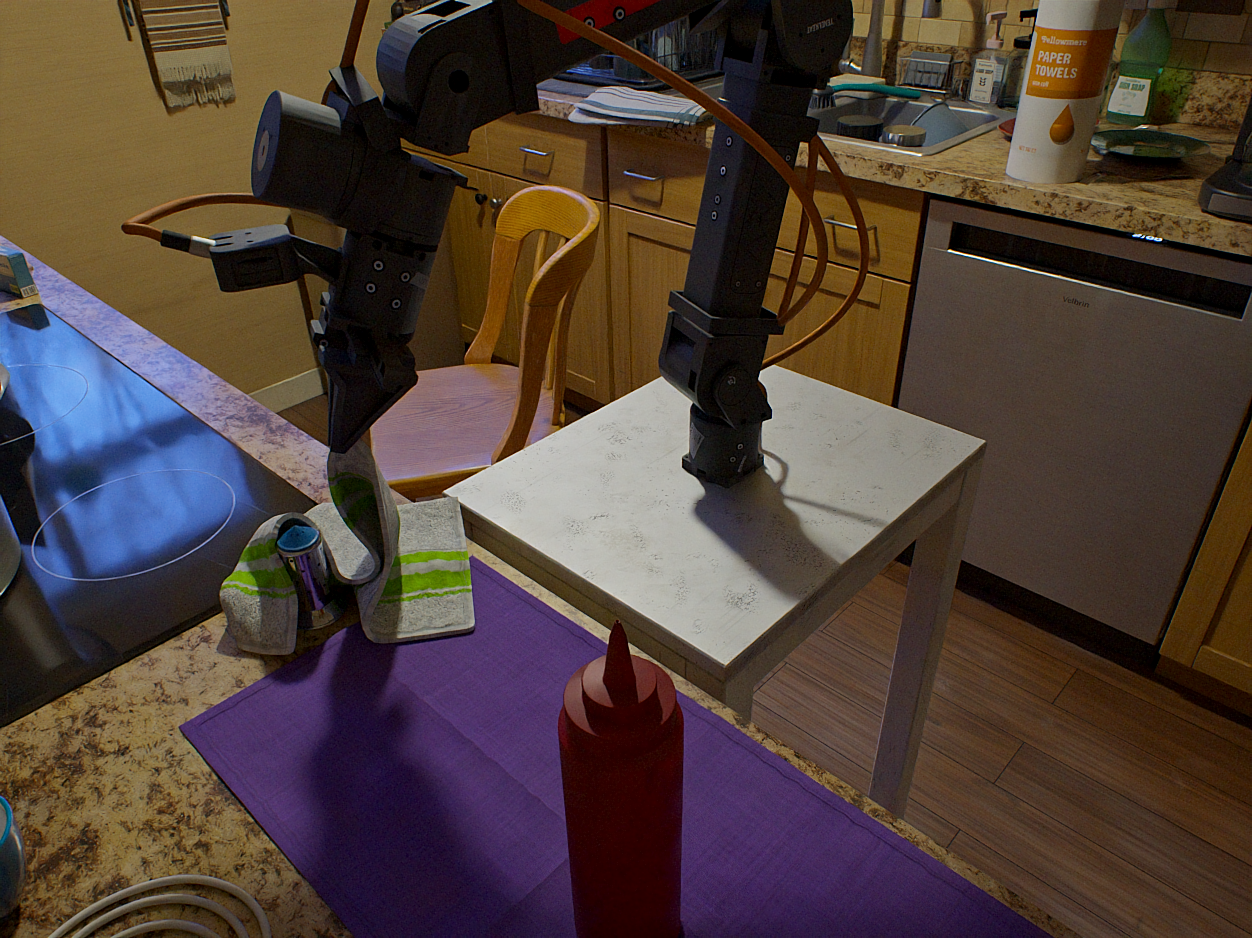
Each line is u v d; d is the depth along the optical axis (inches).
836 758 67.03
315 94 102.15
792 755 22.61
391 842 20.78
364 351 22.43
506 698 24.33
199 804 21.82
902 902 19.30
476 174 102.97
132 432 36.30
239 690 24.86
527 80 21.65
